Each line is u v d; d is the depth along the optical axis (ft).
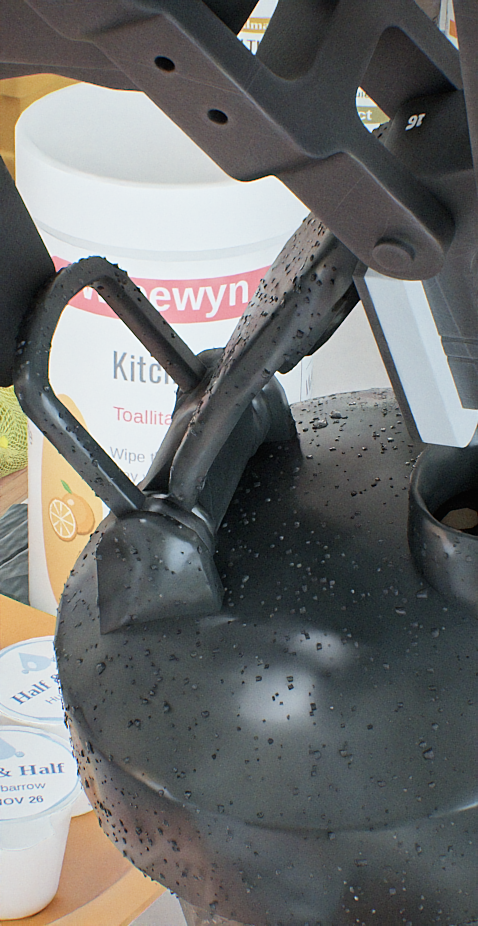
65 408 1.208
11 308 1.218
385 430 1.308
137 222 2.821
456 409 1.118
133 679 1.242
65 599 1.323
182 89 0.954
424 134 1.021
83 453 1.210
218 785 1.199
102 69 0.995
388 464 1.278
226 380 1.155
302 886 1.203
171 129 2.960
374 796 1.177
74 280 1.242
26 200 2.916
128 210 2.817
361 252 1.028
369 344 4.006
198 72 0.942
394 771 1.179
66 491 3.041
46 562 3.123
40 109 2.994
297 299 1.110
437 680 1.191
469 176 0.993
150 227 2.822
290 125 0.958
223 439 1.180
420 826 1.174
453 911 1.208
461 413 1.125
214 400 1.166
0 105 11.045
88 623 1.287
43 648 2.866
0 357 1.215
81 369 2.948
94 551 1.334
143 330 1.280
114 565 1.237
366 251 1.026
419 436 1.130
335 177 0.994
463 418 1.128
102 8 0.918
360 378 3.906
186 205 2.809
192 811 1.203
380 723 1.184
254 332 1.142
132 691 1.240
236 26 0.961
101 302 2.893
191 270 2.858
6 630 3.097
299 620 1.217
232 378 1.152
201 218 2.819
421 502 1.209
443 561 1.202
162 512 1.223
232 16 0.950
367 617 1.210
